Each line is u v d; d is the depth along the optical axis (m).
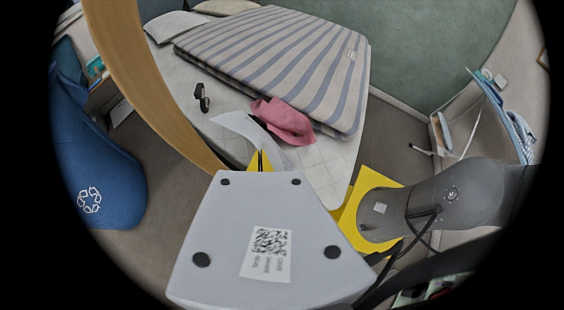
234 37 0.635
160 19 0.689
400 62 1.189
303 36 0.770
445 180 0.152
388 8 0.958
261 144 0.191
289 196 0.063
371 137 1.120
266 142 0.219
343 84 0.526
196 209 0.515
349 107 0.454
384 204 0.306
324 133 0.468
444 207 0.118
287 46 0.649
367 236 0.289
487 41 0.517
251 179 0.076
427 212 0.144
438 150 0.732
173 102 0.061
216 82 0.531
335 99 0.461
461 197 0.098
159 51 0.603
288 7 1.367
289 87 0.458
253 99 0.511
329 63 0.612
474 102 0.683
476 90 0.711
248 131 0.189
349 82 0.546
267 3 1.426
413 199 0.213
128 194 0.276
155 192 0.469
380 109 1.395
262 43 0.631
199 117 0.408
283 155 0.306
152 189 0.471
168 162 0.638
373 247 0.270
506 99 0.329
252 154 0.372
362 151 1.012
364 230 0.307
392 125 1.262
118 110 0.663
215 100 0.471
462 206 0.087
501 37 0.369
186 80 0.502
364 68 0.685
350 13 1.150
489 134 0.442
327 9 1.220
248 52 0.558
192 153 0.089
